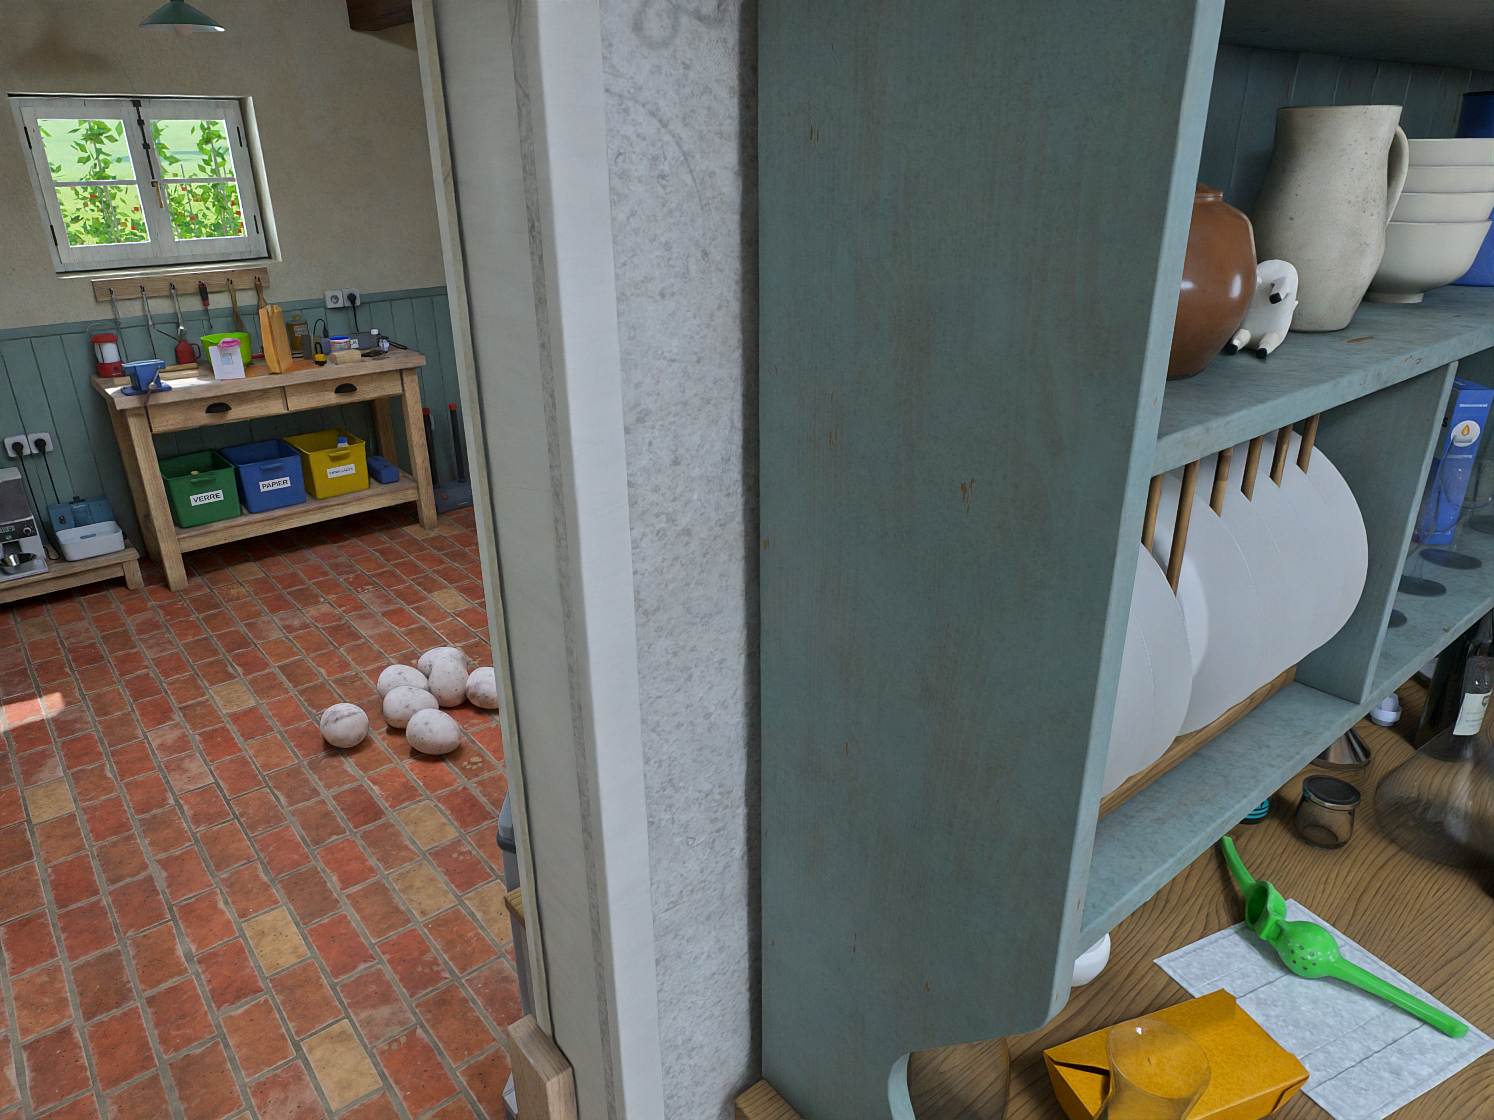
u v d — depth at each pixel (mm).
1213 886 1258
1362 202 775
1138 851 748
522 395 703
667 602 774
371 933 2459
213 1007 2254
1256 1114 946
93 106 4282
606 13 602
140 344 4489
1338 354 740
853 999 843
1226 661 769
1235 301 630
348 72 4708
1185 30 441
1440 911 1213
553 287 623
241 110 4653
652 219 666
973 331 571
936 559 639
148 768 3124
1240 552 739
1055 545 565
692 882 895
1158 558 770
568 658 746
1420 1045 1033
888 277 610
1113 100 474
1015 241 535
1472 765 1493
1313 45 985
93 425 4465
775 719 826
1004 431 572
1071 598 565
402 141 4954
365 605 4221
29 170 4208
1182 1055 940
